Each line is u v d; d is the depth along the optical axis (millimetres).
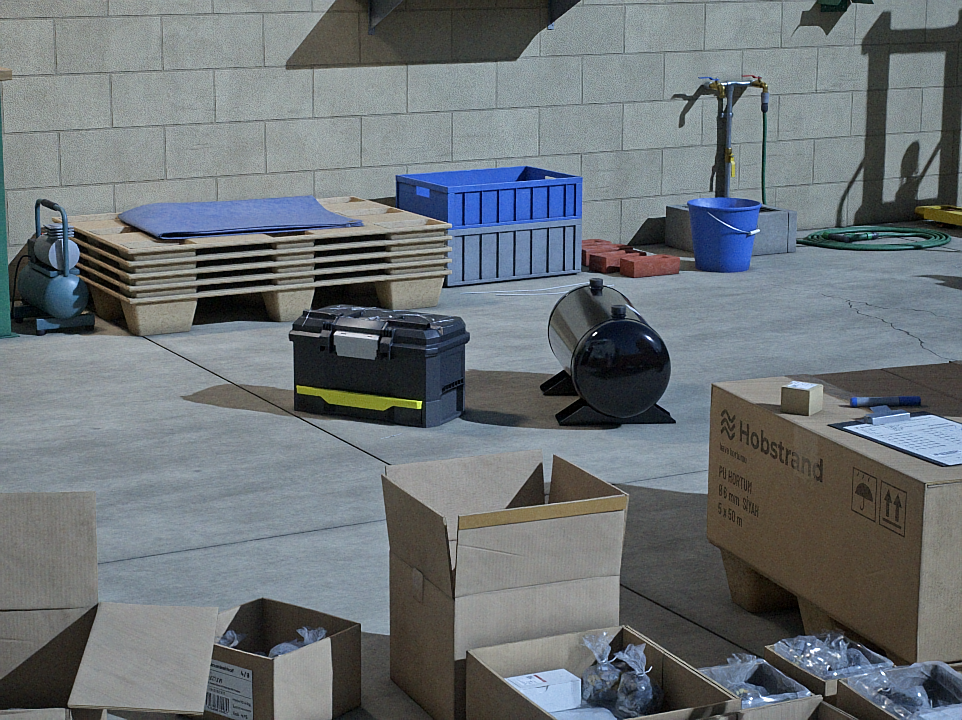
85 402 6008
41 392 6126
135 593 4363
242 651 3585
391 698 3797
